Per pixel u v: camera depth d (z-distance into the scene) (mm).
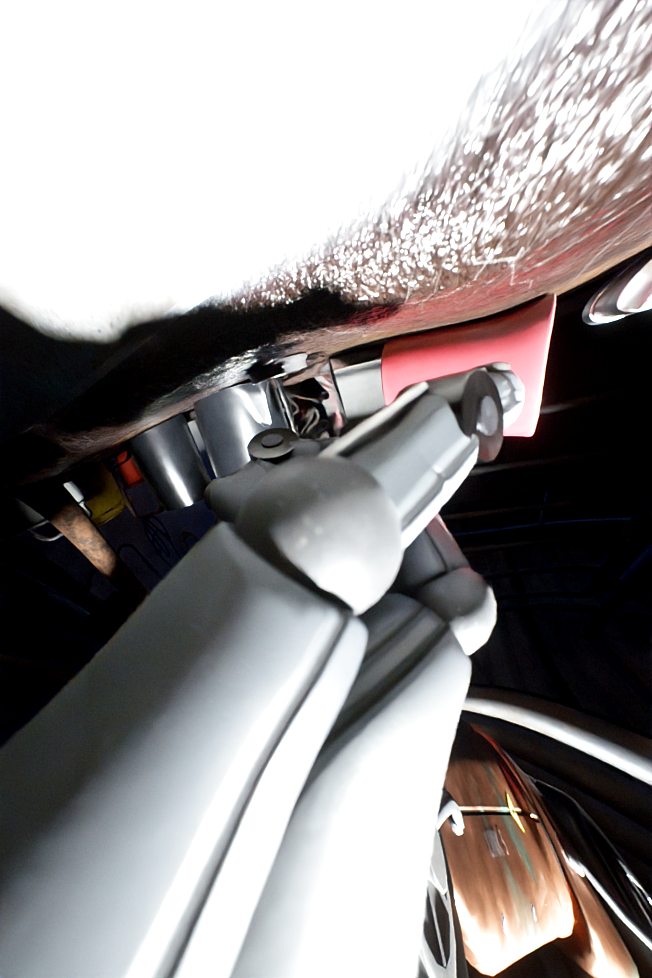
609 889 196
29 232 61
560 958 201
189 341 68
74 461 157
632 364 1062
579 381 1125
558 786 561
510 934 136
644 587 949
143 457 259
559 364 1108
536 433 1326
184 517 1796
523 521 2012
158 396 92
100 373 81
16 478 175
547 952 205
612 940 181
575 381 1128
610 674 1236
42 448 126
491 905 132
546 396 1200
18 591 832
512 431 130
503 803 176
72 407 96
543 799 215
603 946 175
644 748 344
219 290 56
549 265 52
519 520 2057
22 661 652
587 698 1203
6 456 141
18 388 98
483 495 1679
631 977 179
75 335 74
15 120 52
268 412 202
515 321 103
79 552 1039
